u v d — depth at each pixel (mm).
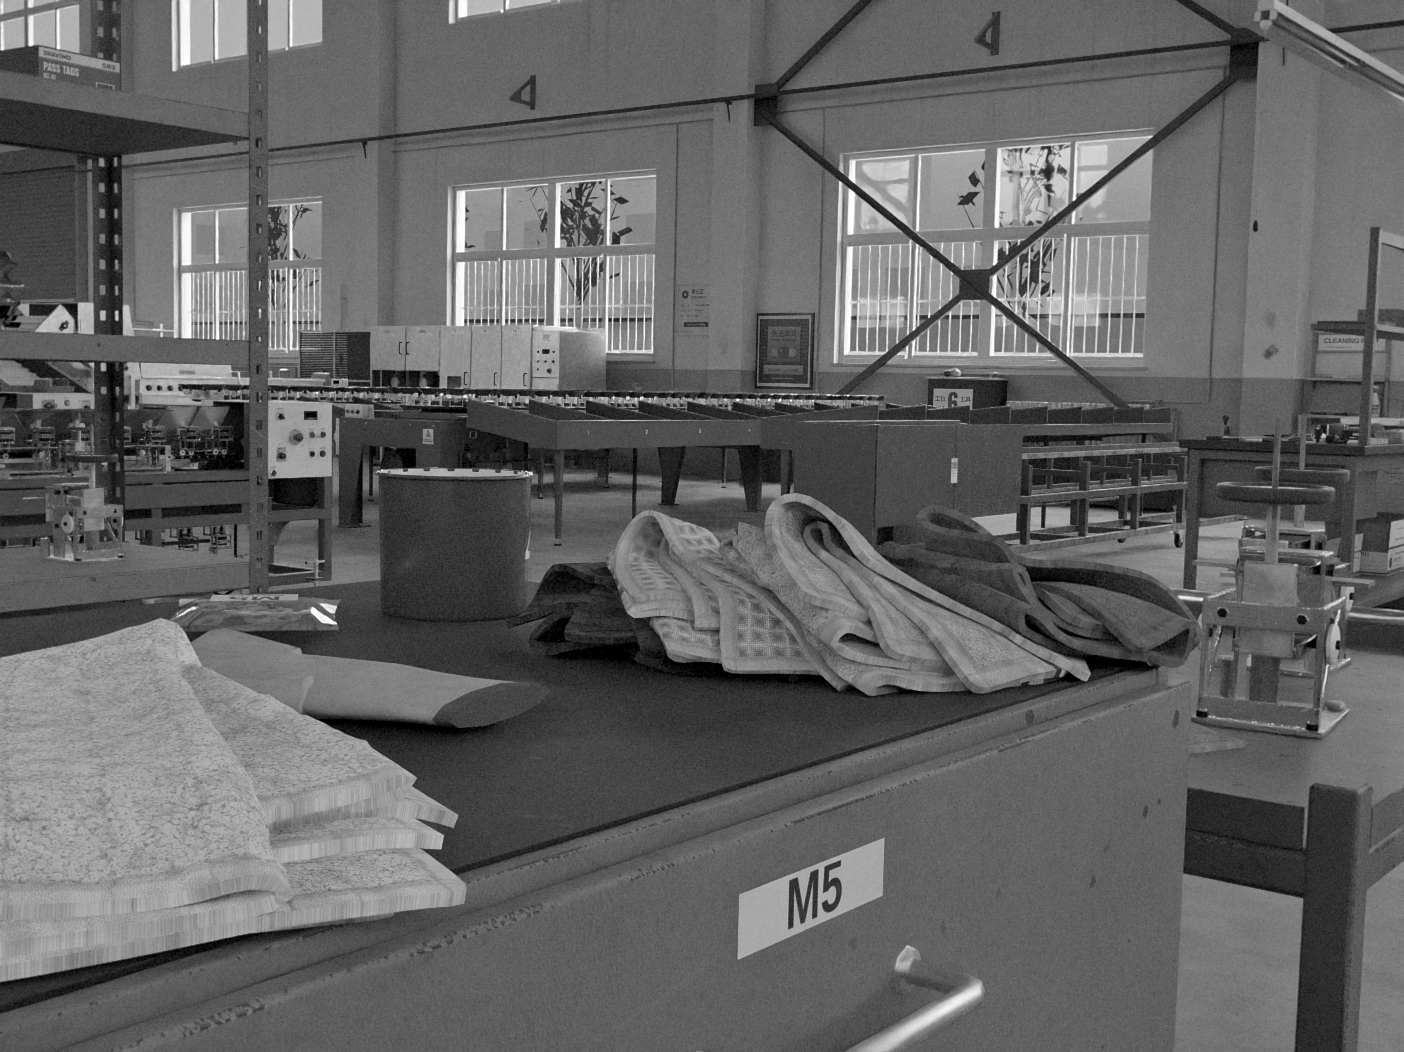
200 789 417
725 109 17660
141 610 937
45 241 26491
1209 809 967
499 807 523
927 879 629
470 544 917
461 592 918
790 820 553
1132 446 11344
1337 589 7431
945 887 641
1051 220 15535
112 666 556
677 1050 509
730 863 525
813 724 663
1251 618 1264
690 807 538
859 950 592
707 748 615
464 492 912
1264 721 1266
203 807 410
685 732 643
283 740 496
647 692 724
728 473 17904
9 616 2884
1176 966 847
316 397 13626
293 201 22848
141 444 6855
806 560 772
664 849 512
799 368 17549
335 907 402
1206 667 1292
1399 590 7448
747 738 634
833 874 574
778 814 557
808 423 8112
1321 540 1528
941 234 16536
